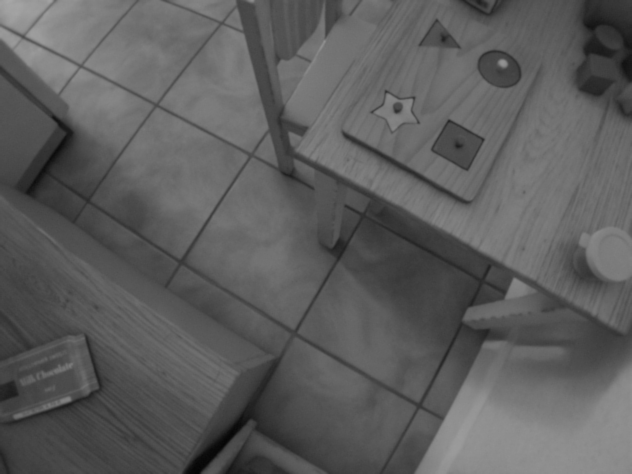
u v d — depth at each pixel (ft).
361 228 3.056
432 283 2.931
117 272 2.176
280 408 2.749
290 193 3.149
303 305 2.927
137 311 1.484
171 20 3.654
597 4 1.510
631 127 1.498
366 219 3.075
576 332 1.810
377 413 2.717
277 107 2.255
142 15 3.694
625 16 1.472
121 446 1.356
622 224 1.395
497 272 2.930
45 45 3.679
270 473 2.185
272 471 2.251
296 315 2.911
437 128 1.485
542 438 1.596
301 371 2.810
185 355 1.437
